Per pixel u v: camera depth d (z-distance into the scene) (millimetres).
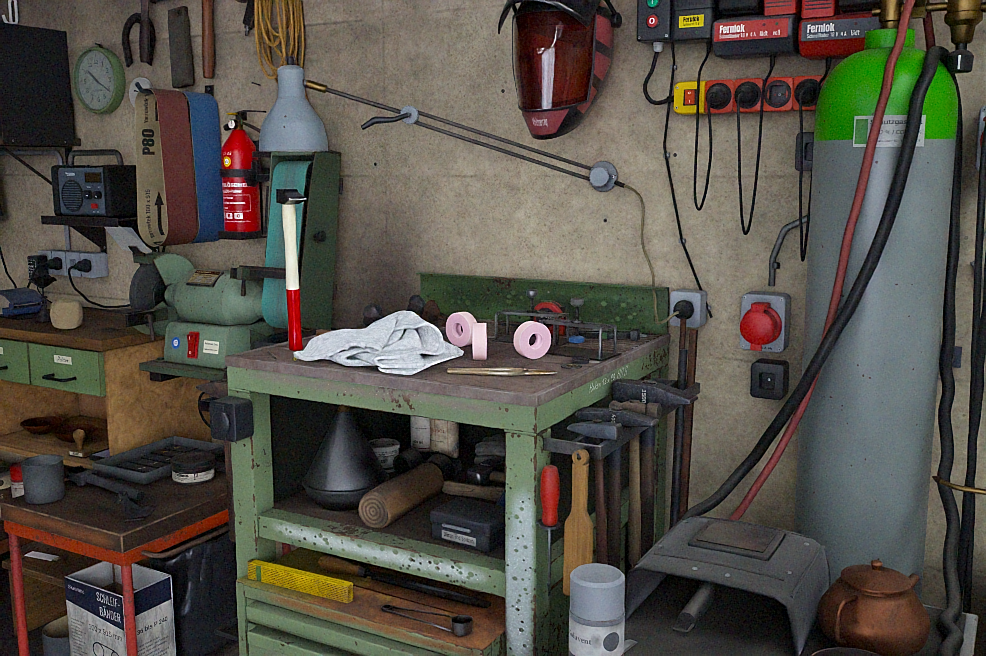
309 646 1740
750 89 1858
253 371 1815
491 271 2288
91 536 2026
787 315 1930
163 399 2669
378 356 1696
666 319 1960
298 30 2433
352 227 2473
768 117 1921
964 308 1796
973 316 1615
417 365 1700
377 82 2370
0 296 3248
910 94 1545
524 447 1544
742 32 1836
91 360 2497
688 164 2015
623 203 2099
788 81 1849
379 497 1787
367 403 1690
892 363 1616
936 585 1893
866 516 1665
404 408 1651
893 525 1664
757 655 1326
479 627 1638
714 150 1984
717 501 1736
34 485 2150
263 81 2548
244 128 2605
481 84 2228
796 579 1358
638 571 1429
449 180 2309
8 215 3163
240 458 1865
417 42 2297
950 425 1652
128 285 2925
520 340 1787
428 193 2344
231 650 2356
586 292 2143
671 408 1792
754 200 1891
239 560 1908
